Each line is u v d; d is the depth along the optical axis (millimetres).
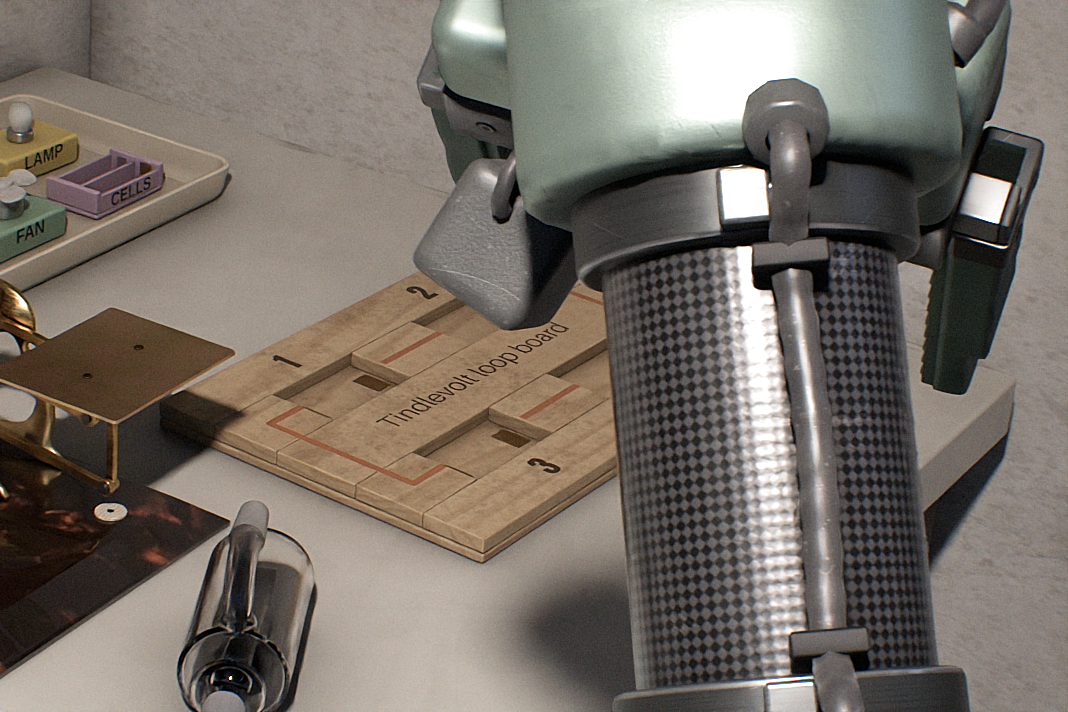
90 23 1747
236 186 1564
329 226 1524
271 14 1668
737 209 406
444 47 555
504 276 481
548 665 1138
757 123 399
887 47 414
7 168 1516
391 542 1218
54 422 1214
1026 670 1545
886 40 414
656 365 419
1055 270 1448
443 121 620
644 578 420
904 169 427
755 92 403
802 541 407
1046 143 1425
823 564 400
